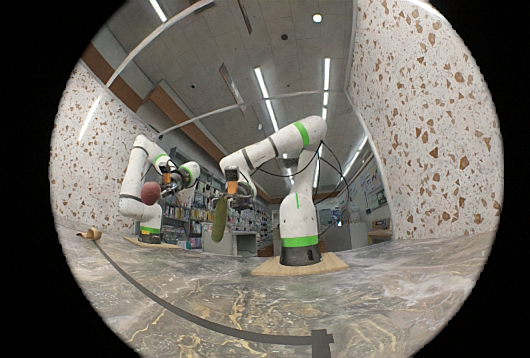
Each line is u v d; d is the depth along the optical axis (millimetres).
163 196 386
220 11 1190
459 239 140
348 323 93
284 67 2346
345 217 4352
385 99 494
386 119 530
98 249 171
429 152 301
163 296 132
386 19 239
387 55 357
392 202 560
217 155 4346
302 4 1181
